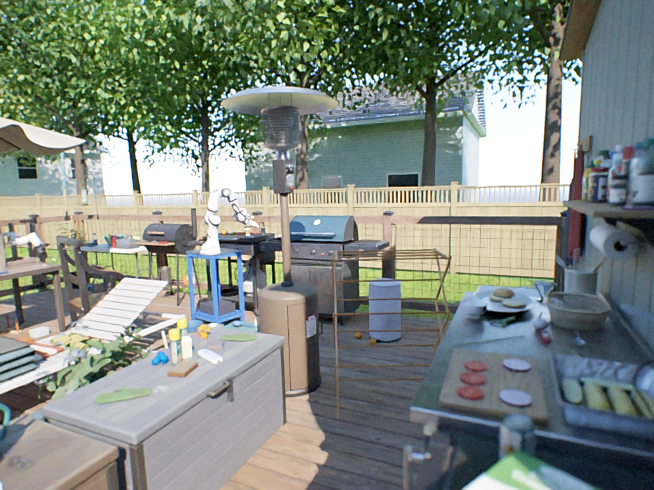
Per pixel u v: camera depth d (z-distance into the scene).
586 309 1.751
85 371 2.208
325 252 4.380
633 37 1.662
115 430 1.608
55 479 1.327
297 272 4.578
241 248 4.790
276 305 2.909
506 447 0.841
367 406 2.840
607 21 2.188
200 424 1.916
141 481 1.616
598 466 0.888
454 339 1.565
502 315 1.838
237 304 5.480
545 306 1.957
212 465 2.004
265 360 2.409
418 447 2.380
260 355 2.332
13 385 2.579
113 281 6.596
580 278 1.895
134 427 1.611
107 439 1.651
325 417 2.724
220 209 11.402
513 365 1.268
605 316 1.606
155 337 4.313
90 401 1.822
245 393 2.233
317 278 4.435
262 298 2.970
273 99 3.091
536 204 8.178
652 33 1.420
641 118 1.509
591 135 2.495
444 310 4.632
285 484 2.107
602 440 0.931
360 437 2.489
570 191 2.909
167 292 6.228
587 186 1.799
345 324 4.566
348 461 2.273
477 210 8.665
